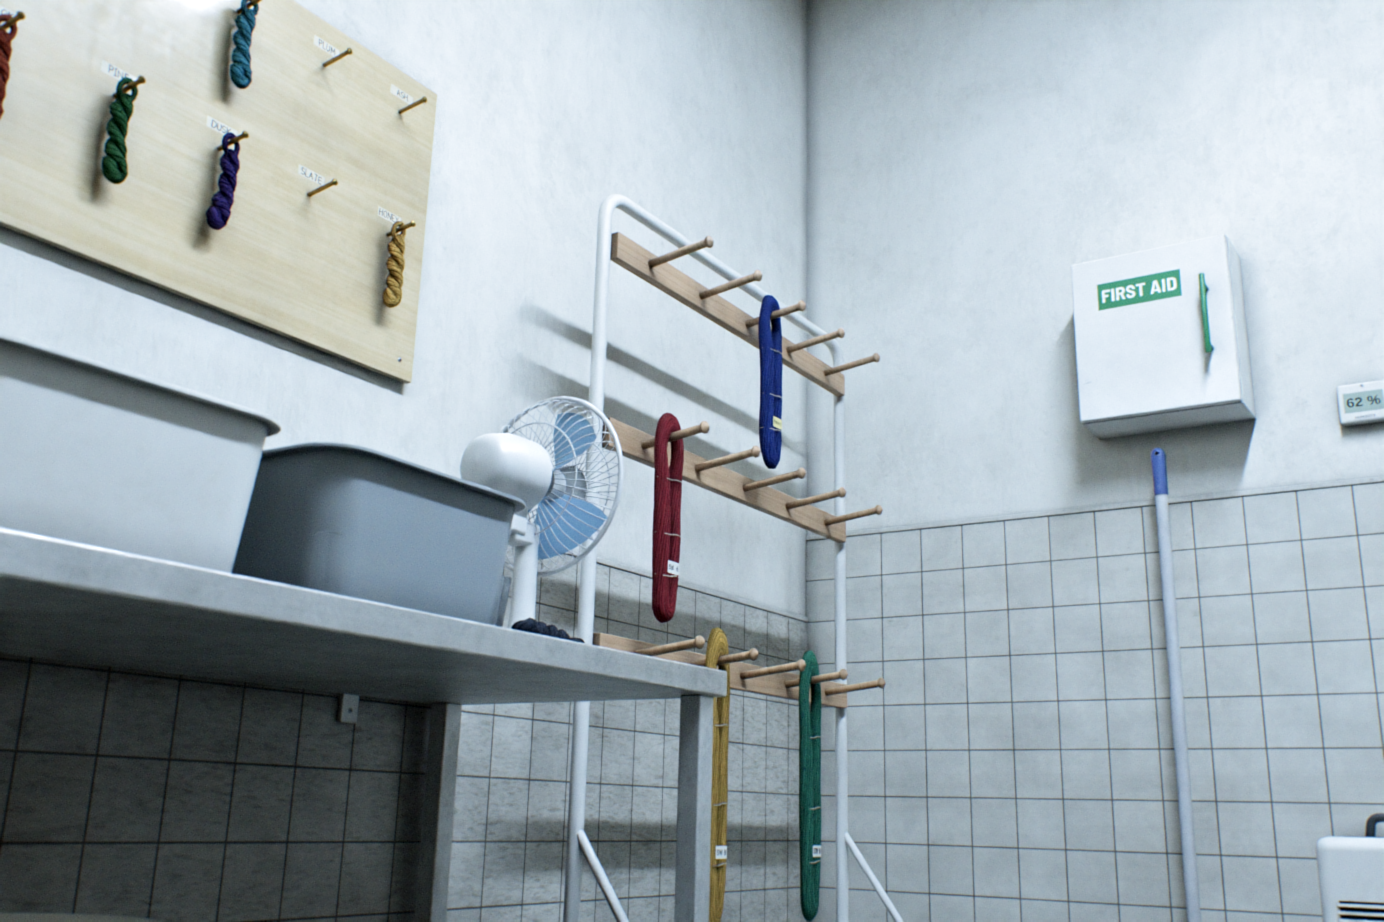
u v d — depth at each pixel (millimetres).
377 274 2030
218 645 1336
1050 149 3068
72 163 1611
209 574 1100
